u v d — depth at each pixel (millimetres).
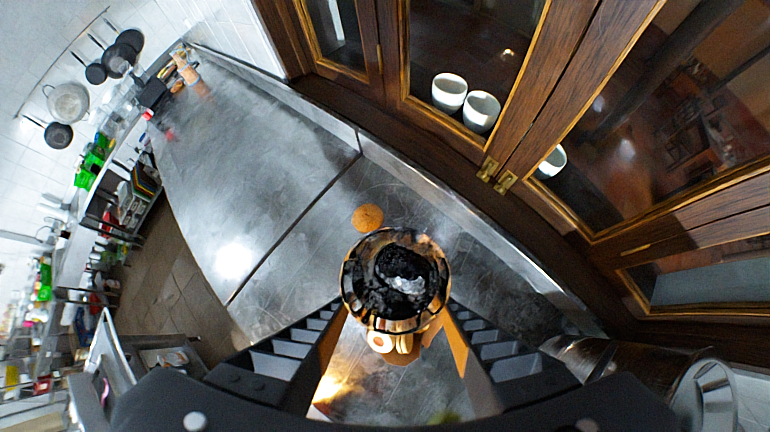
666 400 72
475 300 510
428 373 467
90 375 434
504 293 507
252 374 58
